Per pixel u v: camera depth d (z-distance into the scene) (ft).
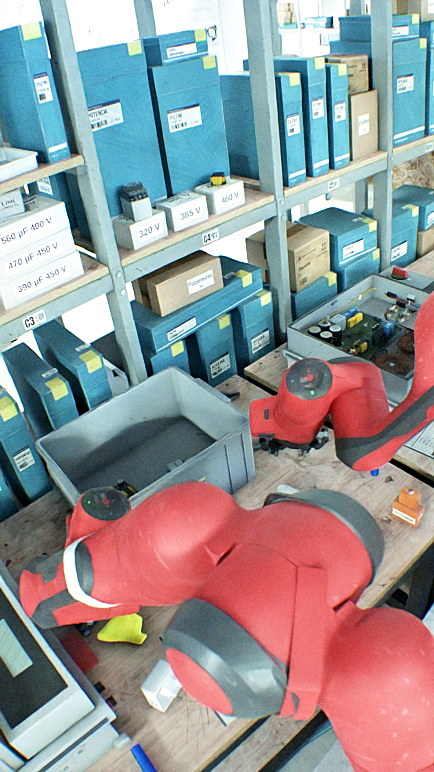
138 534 1.625
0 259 3.453
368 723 1.206
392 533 3.621
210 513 1.568
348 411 2.872
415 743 1.197
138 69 3.898
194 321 4.840
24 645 2.500
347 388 2.879
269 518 1.552
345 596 1.402
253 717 1.262
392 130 5.566
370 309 5.397
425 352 2.430
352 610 1.367
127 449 4.486
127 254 4.111
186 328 4.802
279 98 4.480
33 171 3.334
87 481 4.291
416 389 2.503
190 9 22.641
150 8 4.847
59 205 3.601
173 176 4.582
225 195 4.530
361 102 5.188
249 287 5.188
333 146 5.126
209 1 23.061
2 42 3.117
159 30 22.155
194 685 1.244
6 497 4.162
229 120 5.074
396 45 5.134
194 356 5.200
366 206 8.388
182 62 4.143
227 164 4.850
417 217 6.644
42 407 4.230
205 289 4.826
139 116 4.080
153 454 4.461
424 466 4.057
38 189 4.781
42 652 2.466
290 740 3.877
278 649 1.245
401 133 5.751
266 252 5.295
